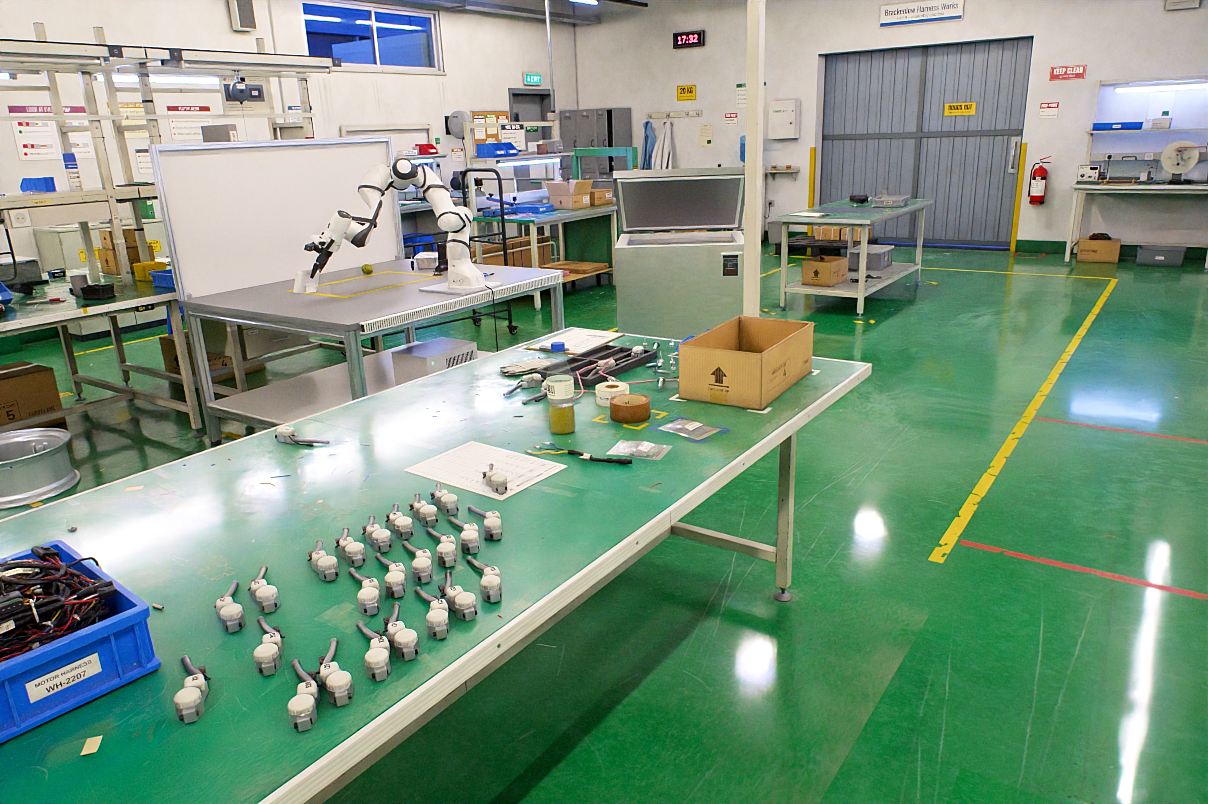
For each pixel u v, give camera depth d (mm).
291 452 2018
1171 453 3853
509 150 7574
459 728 2249
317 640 1253
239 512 1700
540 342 2965
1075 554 3007
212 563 1497
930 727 2183
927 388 4915
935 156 10119
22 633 1127
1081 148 9010
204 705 1118
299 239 4747
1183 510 3304
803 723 2216
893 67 10116
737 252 5420
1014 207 9785
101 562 1517
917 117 10109
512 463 1892
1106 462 3783
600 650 2562
